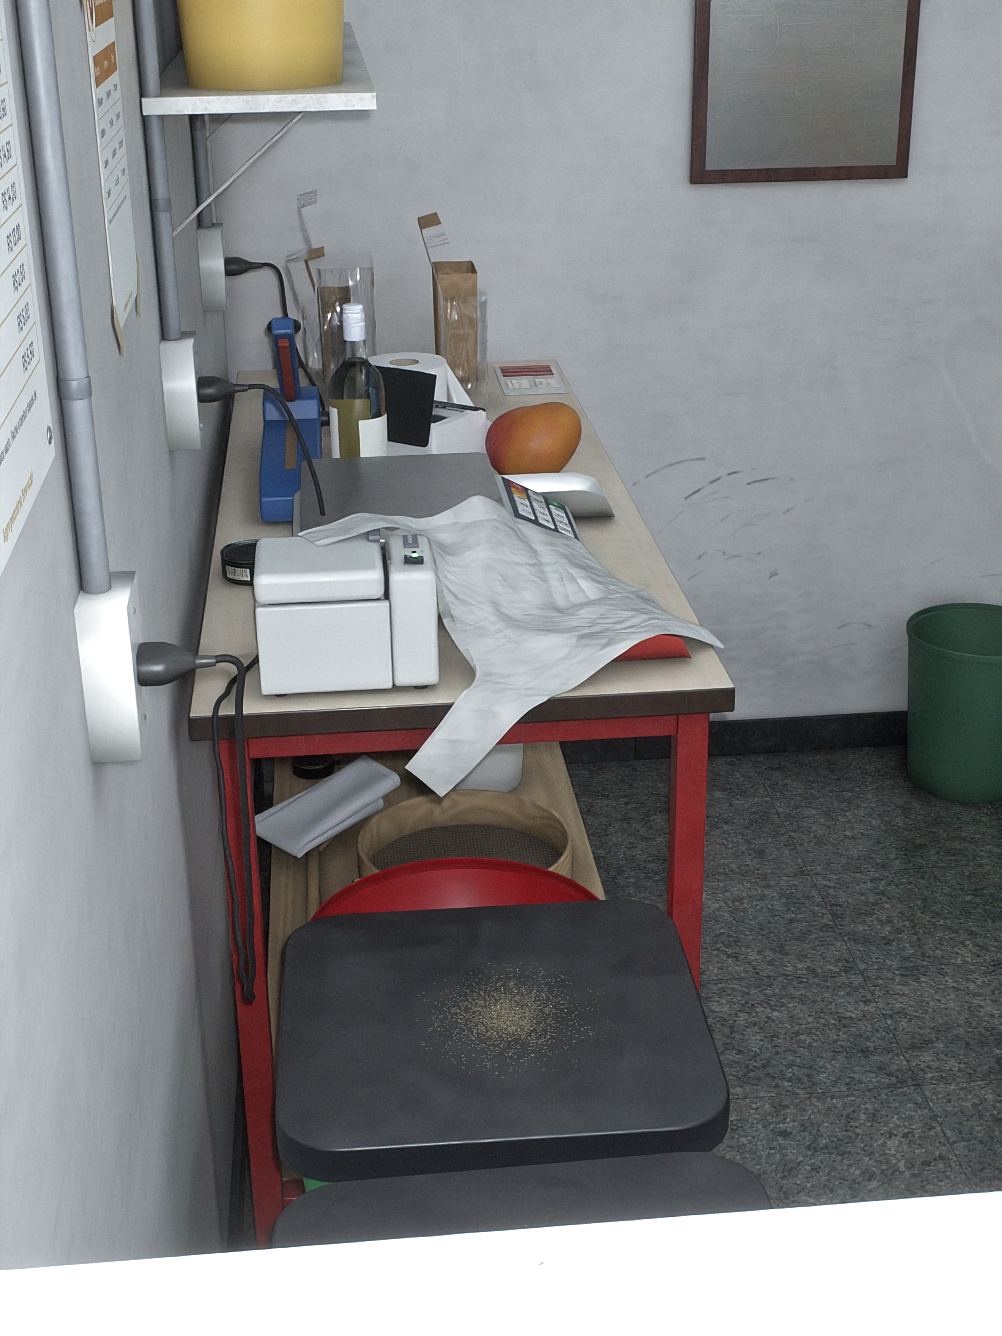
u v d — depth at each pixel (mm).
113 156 1602
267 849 3349
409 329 3289
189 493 2275
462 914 1904
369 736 1920
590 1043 1676
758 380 3393
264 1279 522
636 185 3227
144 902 1565
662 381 3375
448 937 1851
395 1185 1505
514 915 1900
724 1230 538
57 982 1094
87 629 1248
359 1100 1602
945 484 3515
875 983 2911
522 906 1918
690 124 3195
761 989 2899
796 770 3622
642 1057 1655
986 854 3296
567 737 1944
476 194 3205
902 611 3614
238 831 1949
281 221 3190
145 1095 1501
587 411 3384
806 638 3616
